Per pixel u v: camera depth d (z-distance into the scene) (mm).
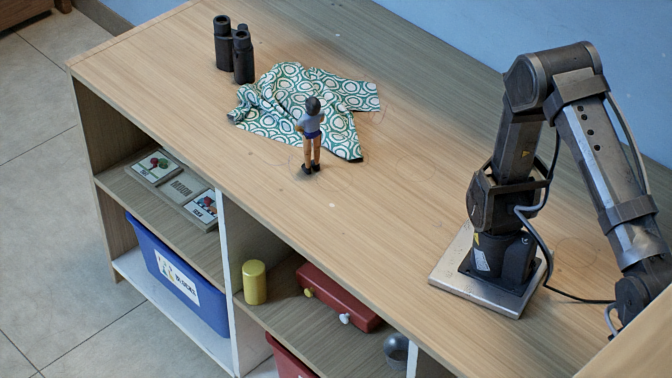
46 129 2662
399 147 1711
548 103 1153
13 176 2534
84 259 2337
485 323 1444
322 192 1634
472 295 1463
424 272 1513
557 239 1561
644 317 367
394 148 1710
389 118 1765
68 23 3003
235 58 1786
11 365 2125
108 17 2922
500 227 1418
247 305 1815
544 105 1161
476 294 1463
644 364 352
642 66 1618
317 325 1783
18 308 2234
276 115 1738
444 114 1773
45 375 2107
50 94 2766
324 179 1655
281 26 1960
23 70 2842
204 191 2006
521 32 1775
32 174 2540
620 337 361
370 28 1956
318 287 1795
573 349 1412
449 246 1530
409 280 1501
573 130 1126
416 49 1908
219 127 1747
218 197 1676
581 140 1120
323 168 1674
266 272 1871
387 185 1646
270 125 1748
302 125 1728
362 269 1517
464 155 1697
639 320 366
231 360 2039
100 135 2013
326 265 1522
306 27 1958
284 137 1727
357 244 1553
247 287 1785
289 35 1939
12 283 2285
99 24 2988
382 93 1814
